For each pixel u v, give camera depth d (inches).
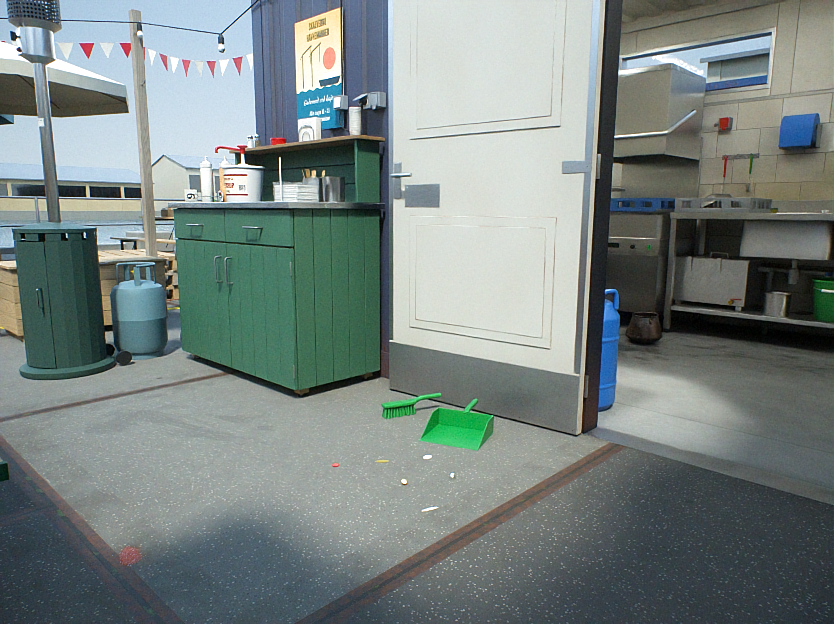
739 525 68.42
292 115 139.33
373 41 119.37
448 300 106.66
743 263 165.45
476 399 101.95
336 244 113.82
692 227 190.00
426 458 86.10
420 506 72.35
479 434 95.27
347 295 117.29
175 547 63.32
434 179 105.42
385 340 126.44
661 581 57.98
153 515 69.90
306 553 62.34
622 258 181.60
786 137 166.45
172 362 139.48
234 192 130.01
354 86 123.69
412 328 113.04
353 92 124.12
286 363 112.08
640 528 67.63
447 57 100.26
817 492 76.34
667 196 195.71
